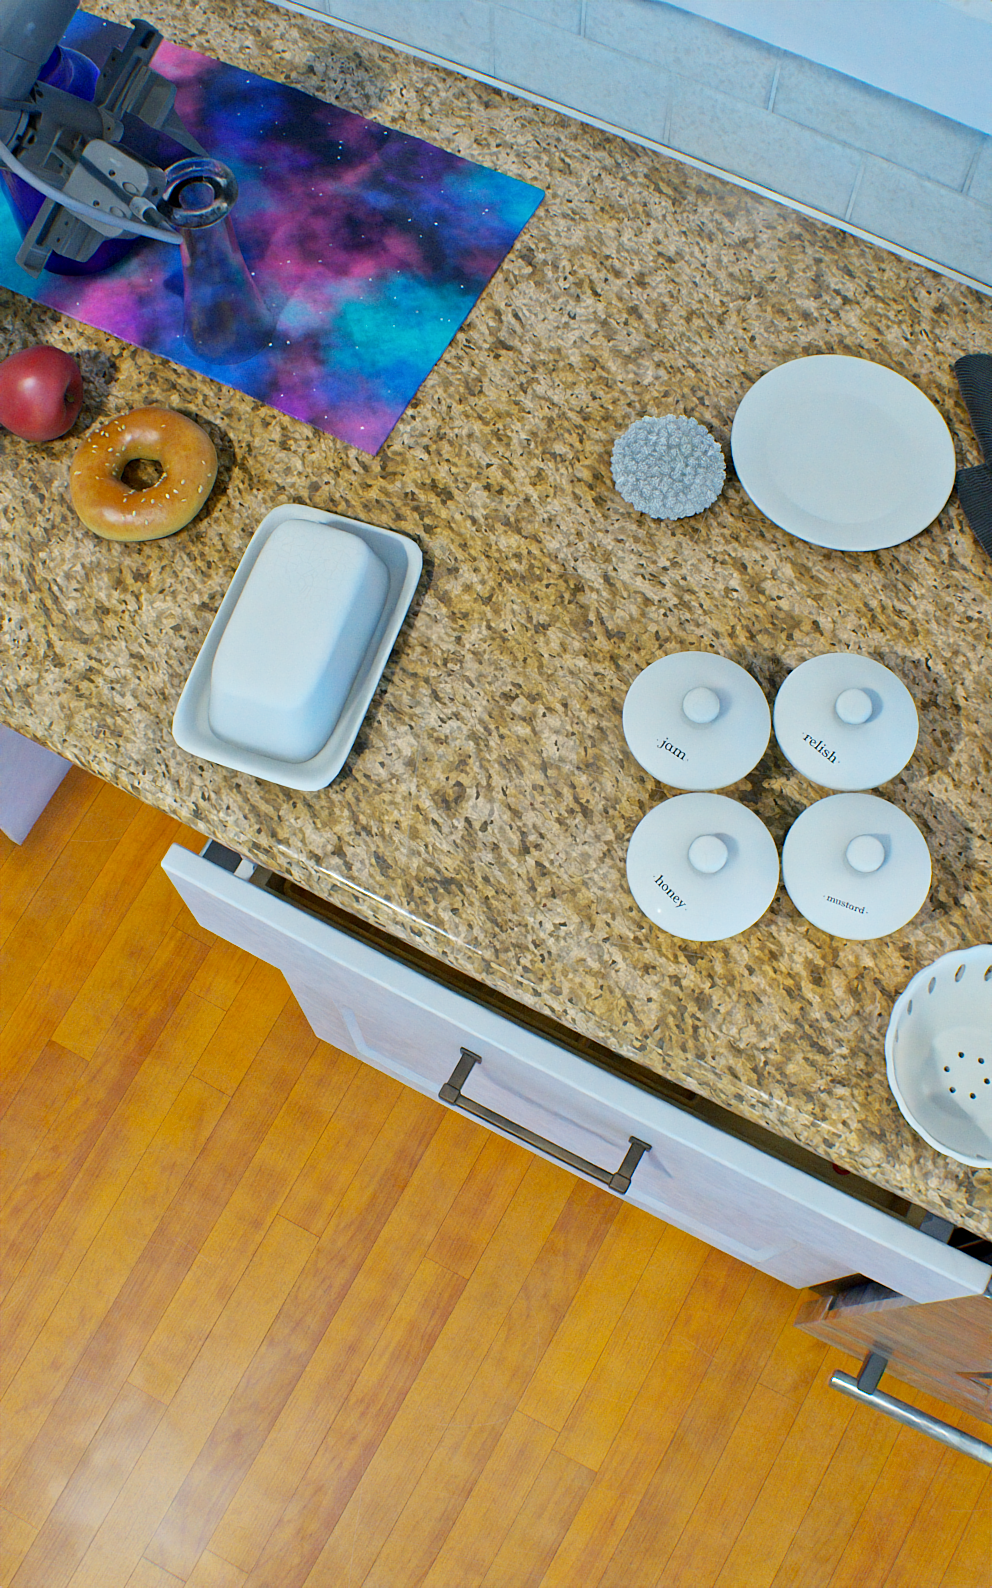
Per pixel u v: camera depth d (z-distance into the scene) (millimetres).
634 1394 1762
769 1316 1793
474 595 1089
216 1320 1788
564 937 1007
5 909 1955
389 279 1176
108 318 1162
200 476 1086
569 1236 1825
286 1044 1901
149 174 893
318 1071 1890
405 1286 1804
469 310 1166
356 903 1021
